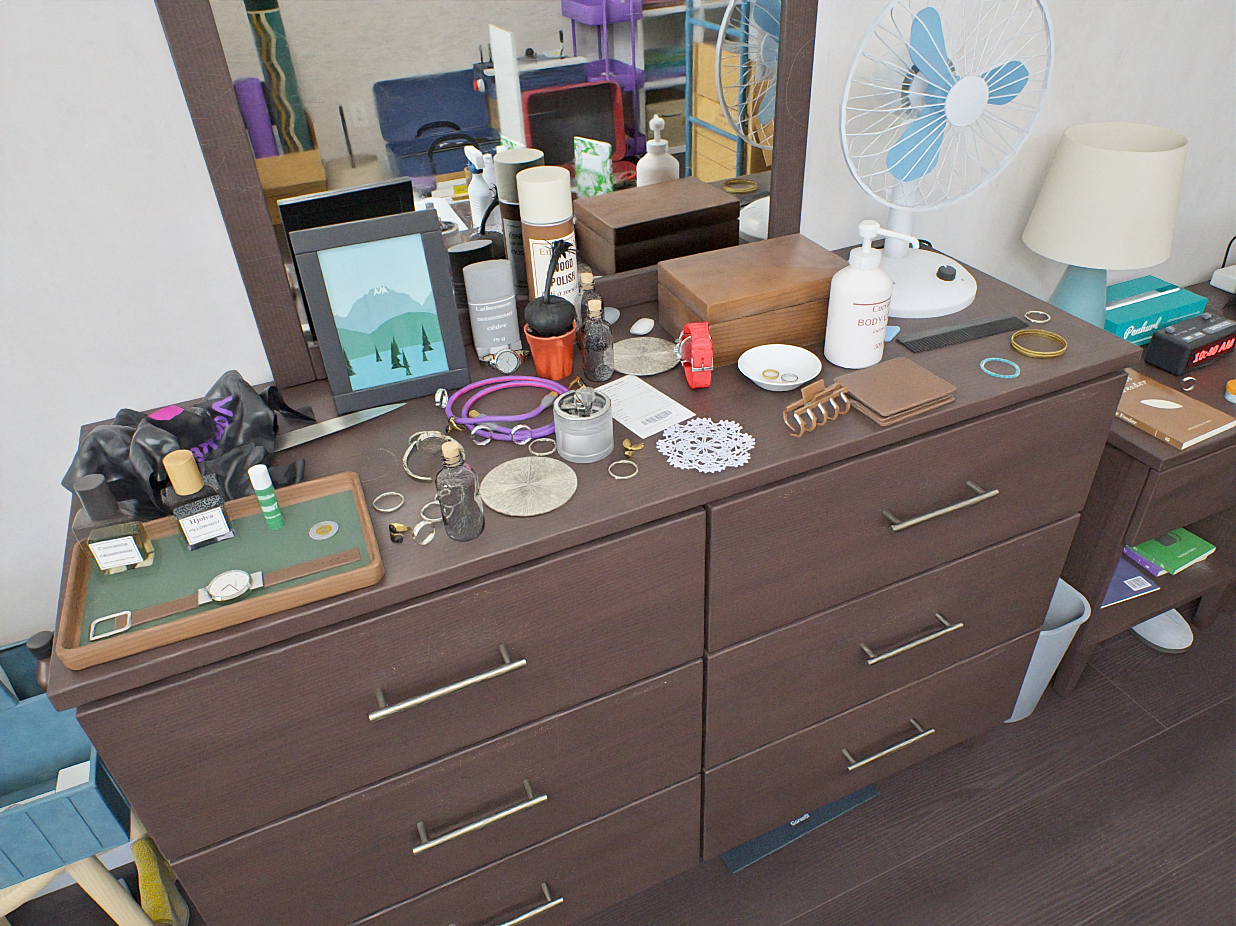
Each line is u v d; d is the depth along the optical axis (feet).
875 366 3.424
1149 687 5.443
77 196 3.104
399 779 3.070
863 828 4.762
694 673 3.459
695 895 4.503
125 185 3.147
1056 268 5.451
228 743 2.664
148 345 3.467
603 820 3.744
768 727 3.900
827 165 4.346
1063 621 5.038
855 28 4.015
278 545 2.750
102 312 3.336
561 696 3.197
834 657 3.821
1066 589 4.967
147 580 2.643
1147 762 5.012
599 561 2.911
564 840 3.701
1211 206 5.760
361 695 2.786
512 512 2.846
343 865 3.190
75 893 4.671
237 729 2.650
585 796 3.595
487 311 3.641
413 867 3.368
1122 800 4.826
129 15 2.896
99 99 2.982
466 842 3.424
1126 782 4.914
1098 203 4.272
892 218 4.004
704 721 3.704
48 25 2.824
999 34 4.358
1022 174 4.917
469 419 3.253
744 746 3.901
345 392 3.381
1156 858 4.548
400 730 2.943
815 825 4.713
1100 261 4.371
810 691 3.887
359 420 3.316
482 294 3.595
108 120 3.024
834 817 4.747
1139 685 5.460
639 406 3.366
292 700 2.679
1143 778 4.930
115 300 3.332
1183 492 4.490
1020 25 4.382
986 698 4.653
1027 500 3.798
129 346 3.440
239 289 3.498
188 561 2.707
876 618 3.796
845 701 4.059
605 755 3.502
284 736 2.743
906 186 3.893
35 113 2.930
